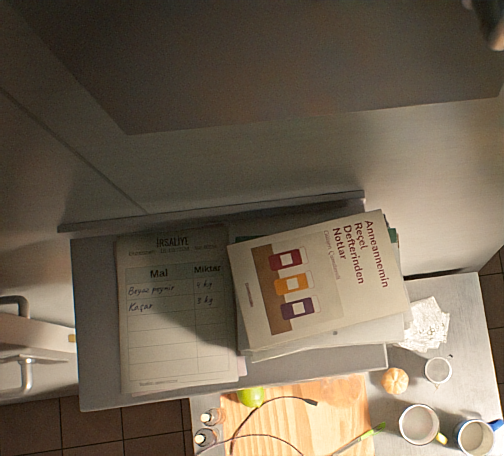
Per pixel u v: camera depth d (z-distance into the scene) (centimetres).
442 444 125.4
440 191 79.4
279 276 68.1
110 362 71.3
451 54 32.8
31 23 25.6
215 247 74.4
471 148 66.2
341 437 124.1
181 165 59.5
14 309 111.1
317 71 32.6
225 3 26.1
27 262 83.7
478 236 107.7
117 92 31.7
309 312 67.7
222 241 74.6
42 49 38.8
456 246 113.1
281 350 69.5
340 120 54.9
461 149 66.0
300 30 28.8
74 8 25.1
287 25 28.3
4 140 49.6
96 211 68.4
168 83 31.6
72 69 29.2
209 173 62.4
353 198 73.8
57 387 155.2
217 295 73.4
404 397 126.5
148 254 73.7
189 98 33.4
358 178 70.2
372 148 62.2
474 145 65.4
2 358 88.7
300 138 57.4
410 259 118.5
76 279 72.7
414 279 141.1
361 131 57.8
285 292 67.9
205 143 55.5
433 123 58.4
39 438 189.6
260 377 72.2
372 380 126.6
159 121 35.4
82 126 49.2
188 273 73.6
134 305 72.5
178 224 73.6
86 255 73.3
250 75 32.0
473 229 102.1
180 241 74.2
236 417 123.3
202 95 33.3
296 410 124.4
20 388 92.2
